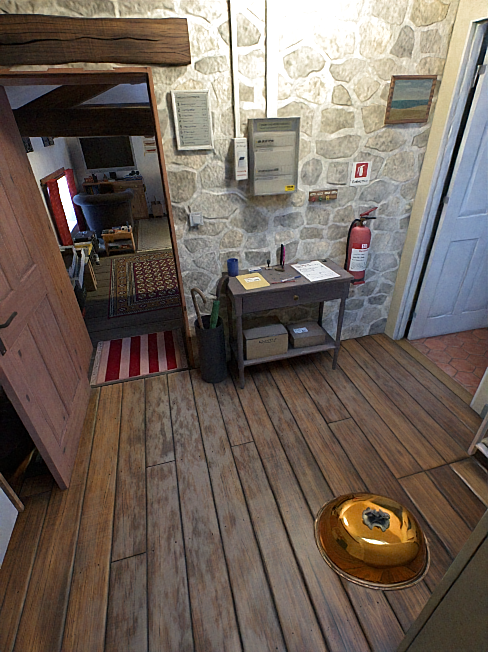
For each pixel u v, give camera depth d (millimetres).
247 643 1234
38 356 1673
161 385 2461
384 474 1790
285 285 2038
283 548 1502
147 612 1327
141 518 1638
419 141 2142
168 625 1287
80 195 5041
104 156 6184
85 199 4941
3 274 1472
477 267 2568
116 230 4908
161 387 2442
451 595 621
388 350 2723
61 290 2313
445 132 2025
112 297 3724
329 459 1880
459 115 1993
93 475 1849
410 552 1350
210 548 1512
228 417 2172
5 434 1863
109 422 2173
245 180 1991
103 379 2535
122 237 4818
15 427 1917
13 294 1510
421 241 2391
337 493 1710
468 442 1944
